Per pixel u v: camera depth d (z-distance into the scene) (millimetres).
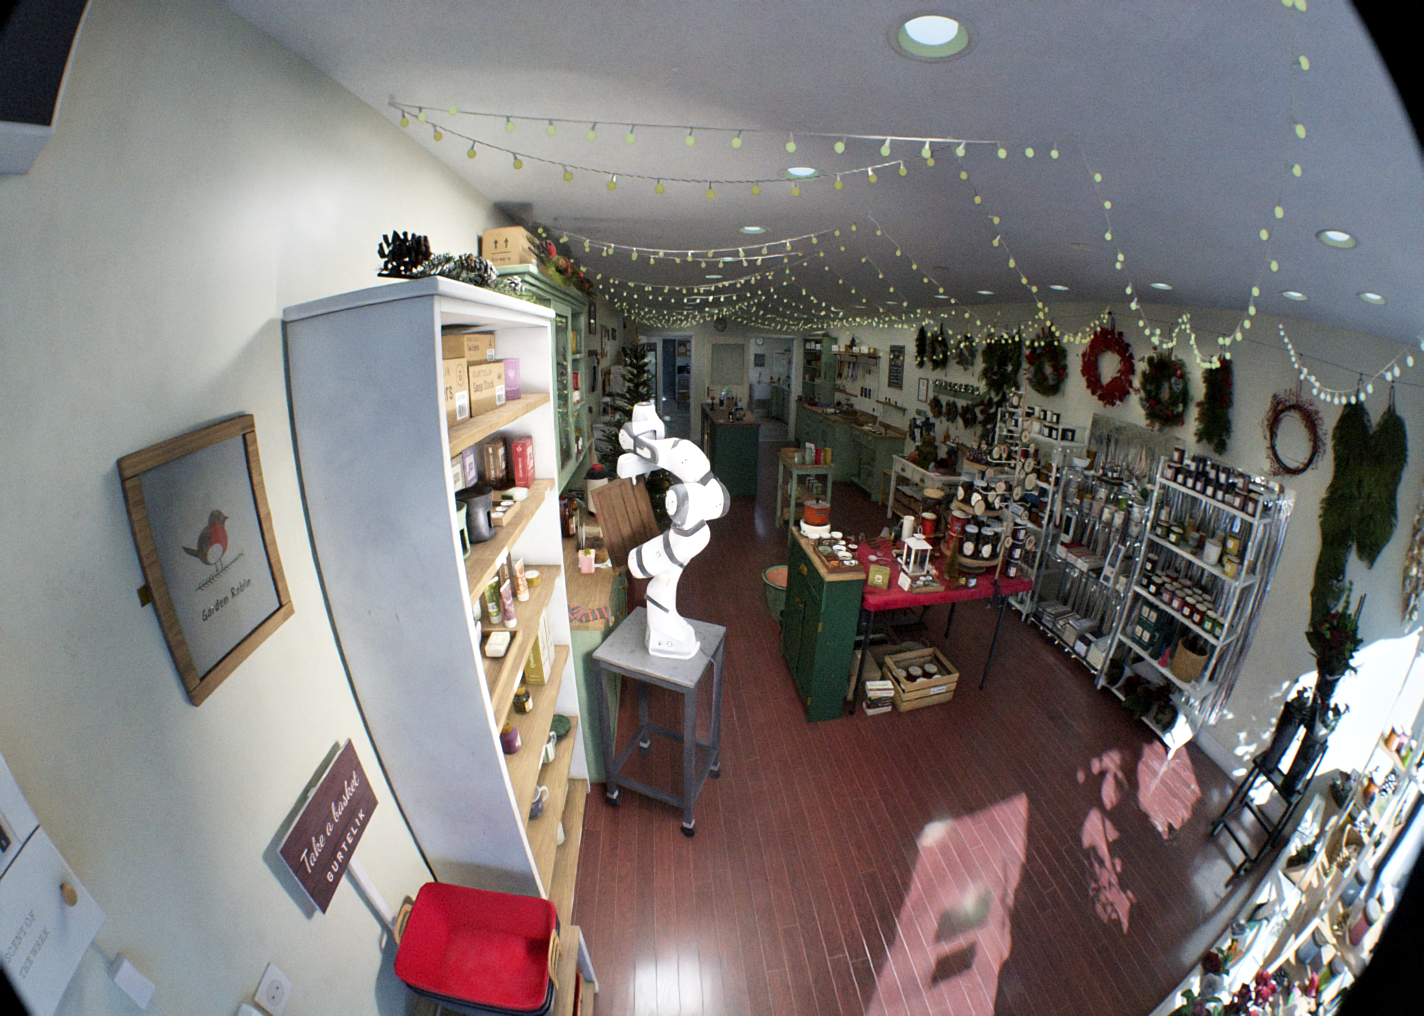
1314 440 836
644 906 1472
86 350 225
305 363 650
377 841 816
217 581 480
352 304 624
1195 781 1329
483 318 920
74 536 221
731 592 3896
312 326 635
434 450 711
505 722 1216
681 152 1328
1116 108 544
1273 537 1169
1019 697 2404
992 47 553
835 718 2462
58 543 194
